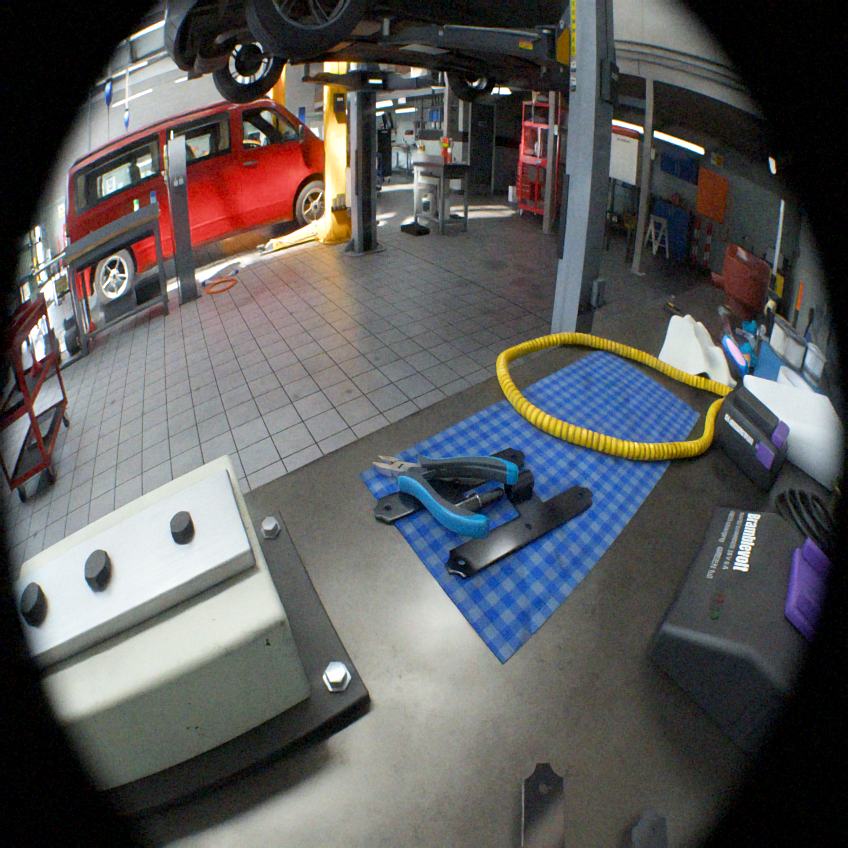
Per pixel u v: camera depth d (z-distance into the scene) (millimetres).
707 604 192
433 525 309
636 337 609
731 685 152
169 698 133
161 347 2862
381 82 3586
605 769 169
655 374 513
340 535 300
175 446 1903
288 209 5125
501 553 285
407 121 13327
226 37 1439
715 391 448
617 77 1657
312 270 4135
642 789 154
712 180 5345
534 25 2118
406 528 306
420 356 2634
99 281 3642
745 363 502
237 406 2188
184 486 215
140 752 129
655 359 517
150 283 3314
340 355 2635
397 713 204
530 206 6916
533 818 145
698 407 454
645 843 121
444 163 4926
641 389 475
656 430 408
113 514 190
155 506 186
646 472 355
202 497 194
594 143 1853
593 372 500
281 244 4900
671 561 274
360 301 3377
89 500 1536
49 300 4795
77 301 2634
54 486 1566
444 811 163
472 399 441
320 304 3343
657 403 452
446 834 153
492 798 167
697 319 746
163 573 156
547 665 224
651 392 471
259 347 2754
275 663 168
